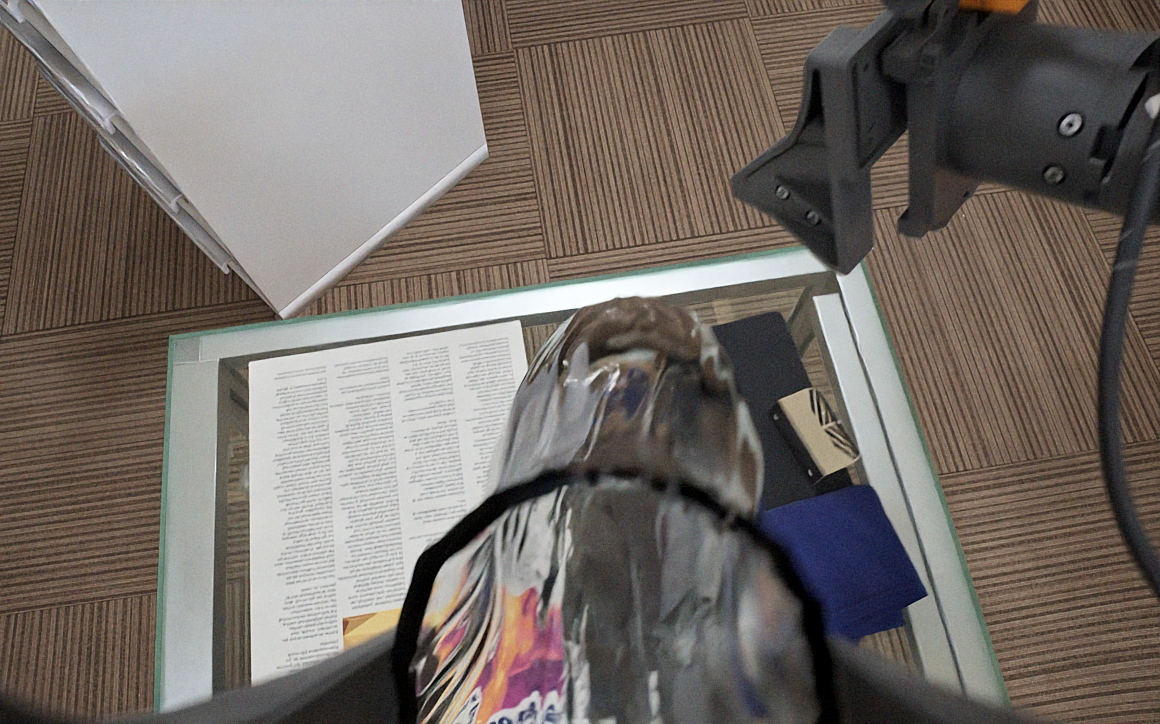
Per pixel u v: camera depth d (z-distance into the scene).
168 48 1.068
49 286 1.739
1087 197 0.272
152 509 1.537
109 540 1.516
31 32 1.166
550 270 1.717
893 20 0.266
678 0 2.006
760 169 0.356
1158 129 0.216
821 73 0.267
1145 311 1.635
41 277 1.749
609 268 1.714
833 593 0.508
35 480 1.567
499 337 0.606
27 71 1.986
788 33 1.953
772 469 0.555
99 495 1.551
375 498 0.560
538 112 1.883
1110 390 0.233
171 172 1.209
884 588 0.512
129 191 1.831
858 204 0.314
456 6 1.434
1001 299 1.656
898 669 0.106
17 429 1.610
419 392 0.590
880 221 1.738
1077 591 1.424
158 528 1.522
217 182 1.290
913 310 1.652
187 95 1.140
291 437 0.579
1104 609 1.410
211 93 1.169
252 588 0.538
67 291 1.733
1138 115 0.242
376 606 0.531
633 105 1.883
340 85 1.351
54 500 1.550
